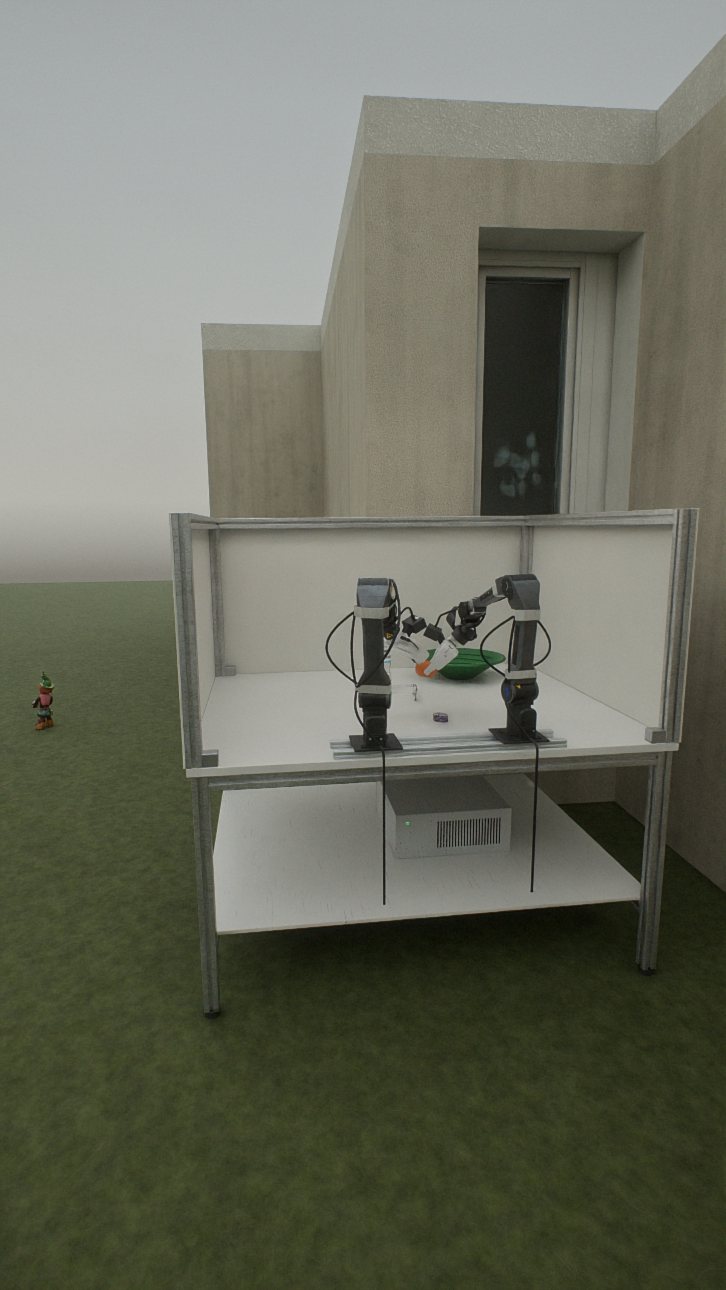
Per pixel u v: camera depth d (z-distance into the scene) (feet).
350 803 8.731
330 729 6.567
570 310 9.975
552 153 8.862
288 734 6.423
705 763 8.254
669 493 8.858
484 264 9.689
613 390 10.130
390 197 8.761
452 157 8.751
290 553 8.931
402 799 7.575
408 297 8.997
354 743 5.861
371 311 8.981
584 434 10.256
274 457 18.679
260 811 8.515
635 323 9.456
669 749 6.058
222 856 7.357
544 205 8.964
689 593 5.820
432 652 9.148
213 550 8.680
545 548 8.796
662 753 6.093
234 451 18.547
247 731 6.532
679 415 8.588
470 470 9.477
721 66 7.604
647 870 6.335
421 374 9.185
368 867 7.085
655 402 9.127
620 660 7.019
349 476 11.635
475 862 7.166
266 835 7.848
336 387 13.740
